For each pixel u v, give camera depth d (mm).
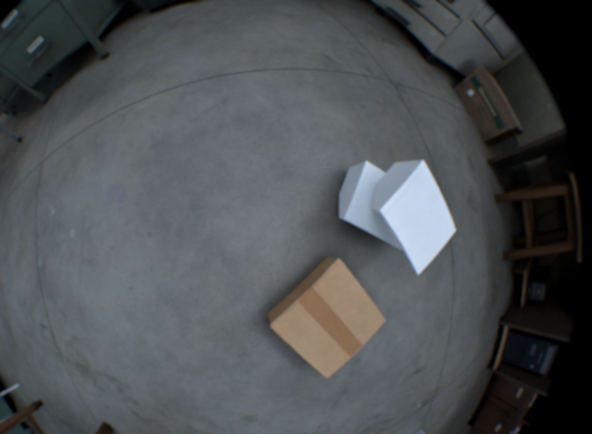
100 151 334
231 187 328
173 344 315
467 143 342
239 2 370
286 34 353
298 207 327
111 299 318
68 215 327
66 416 289
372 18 378
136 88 342
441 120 343
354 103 339
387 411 303
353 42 356
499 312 310
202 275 321
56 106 348
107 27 380
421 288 320
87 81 350
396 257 323
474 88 242
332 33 357
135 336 315
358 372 312
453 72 372
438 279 320
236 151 332
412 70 355
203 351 315
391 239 265
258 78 341
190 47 350
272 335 317
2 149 349
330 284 266
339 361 258
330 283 266
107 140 335
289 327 261
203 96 339
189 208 327
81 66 359
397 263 322
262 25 356
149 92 341
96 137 336
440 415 291
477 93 242
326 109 337
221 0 373
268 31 354
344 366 313
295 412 307
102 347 313
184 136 333
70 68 362
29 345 305
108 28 378
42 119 347
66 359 308
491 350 300
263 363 314
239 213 326
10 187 334
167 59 348
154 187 329
